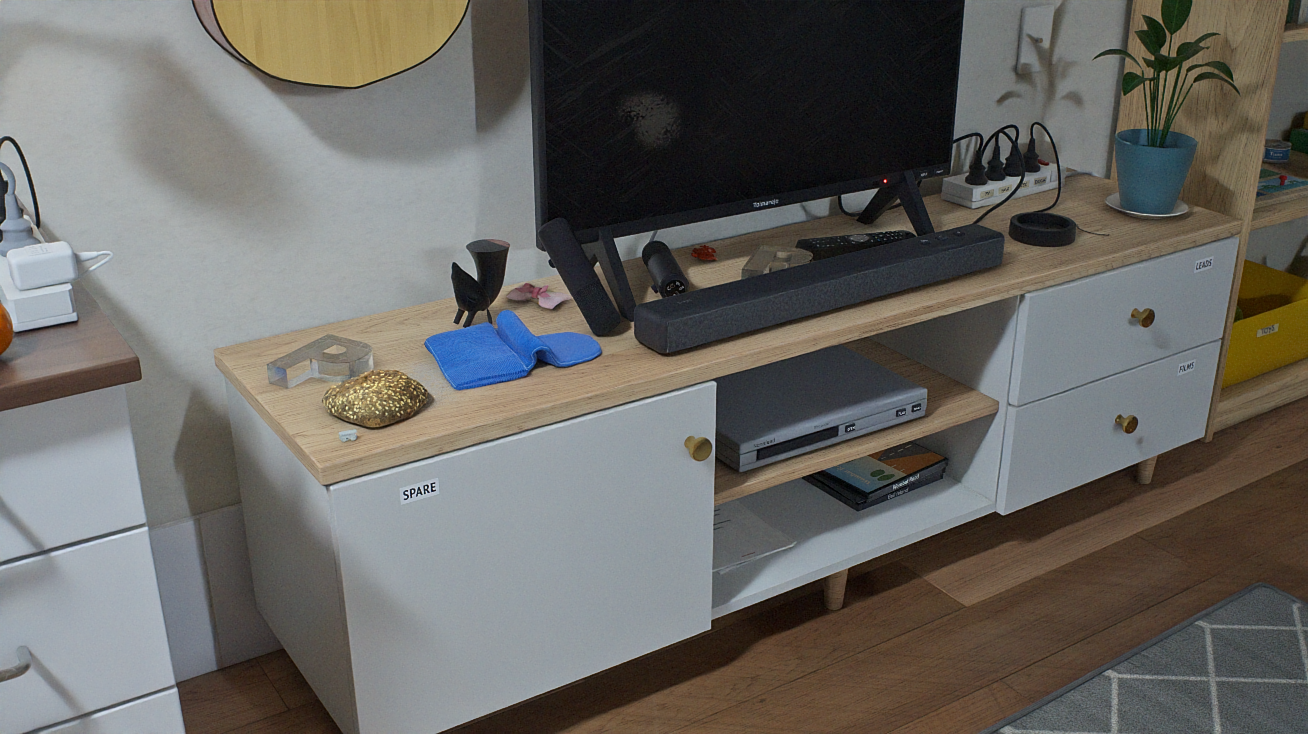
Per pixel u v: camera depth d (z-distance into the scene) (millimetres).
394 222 1880
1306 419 2708
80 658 1214
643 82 1818
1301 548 2259
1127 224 2234
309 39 1627
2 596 1155
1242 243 2451
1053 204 2310
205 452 1842
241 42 1584
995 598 2130
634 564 1760
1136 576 2185
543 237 1788
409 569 1570
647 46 1802
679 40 1824
